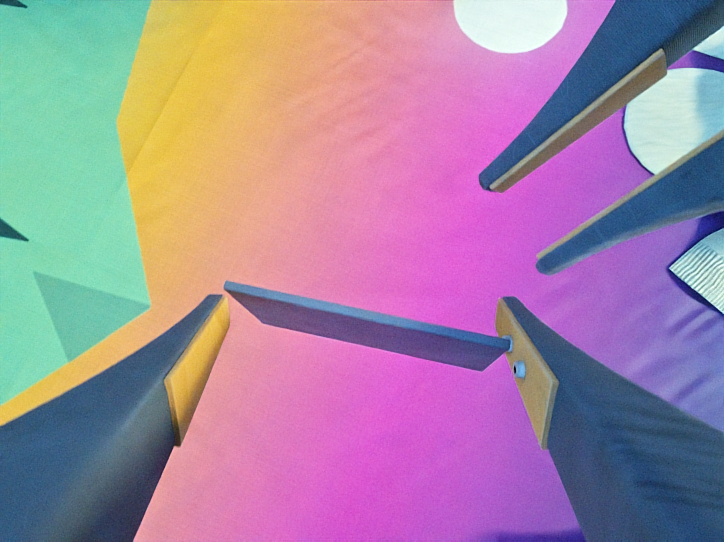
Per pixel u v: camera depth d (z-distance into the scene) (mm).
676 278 308
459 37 351
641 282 309
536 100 338
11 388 314
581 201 321
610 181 323
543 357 100
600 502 75
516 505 285
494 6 355
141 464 82
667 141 325
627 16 97
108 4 372
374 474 293
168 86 355
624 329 303
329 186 332
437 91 343
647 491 66
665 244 313
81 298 325
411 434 297
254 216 331
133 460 79
